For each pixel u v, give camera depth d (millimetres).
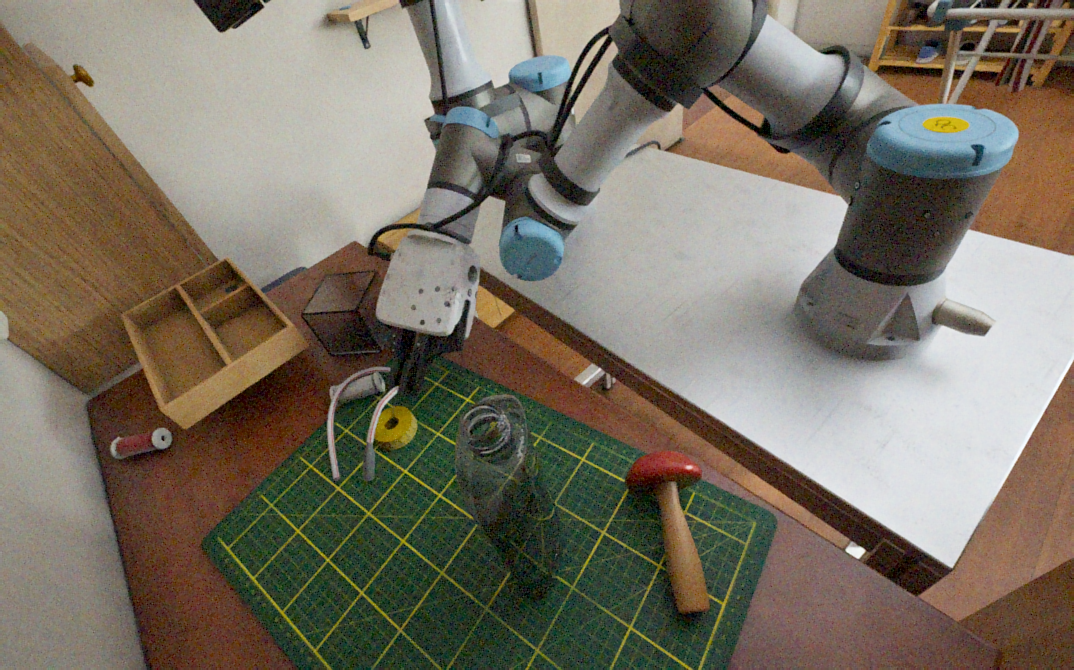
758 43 402
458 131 497
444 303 479
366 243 1627
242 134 1243
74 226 596
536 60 676
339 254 803
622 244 670
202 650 390
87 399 674
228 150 1237
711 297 563
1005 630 446
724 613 336
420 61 1492
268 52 1208
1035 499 1089
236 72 1180
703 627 332
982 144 332
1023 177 1883
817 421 427
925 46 2602
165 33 1062
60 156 562
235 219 1316
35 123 537
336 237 1542
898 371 447
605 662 329
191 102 1144
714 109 2853
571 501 415
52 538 408
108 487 534
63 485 477
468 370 550
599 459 439
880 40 2645
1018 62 1218
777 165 2286
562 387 511
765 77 418
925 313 428
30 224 568
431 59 587
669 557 344
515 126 644
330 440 504
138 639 409
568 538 393
